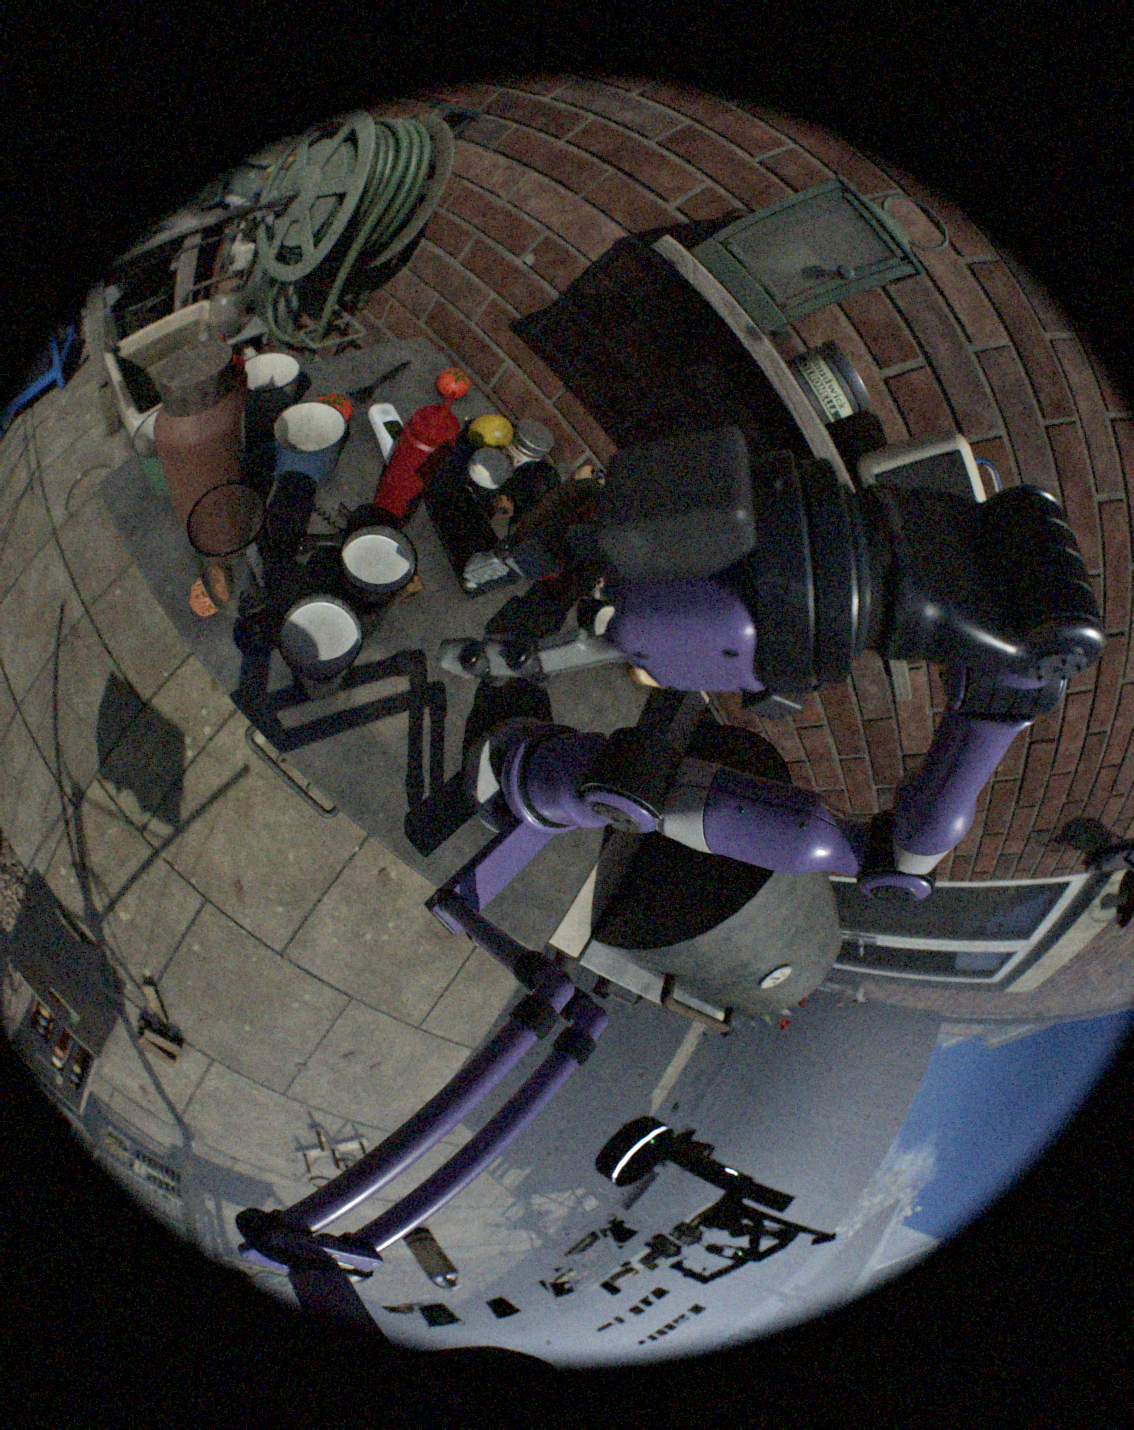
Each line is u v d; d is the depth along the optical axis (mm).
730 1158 1650
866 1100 1399
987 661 57
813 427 230
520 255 287
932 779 133
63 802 441
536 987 178
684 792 281
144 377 352
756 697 167
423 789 412
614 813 293
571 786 336
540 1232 953
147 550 219
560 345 406
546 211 208
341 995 959
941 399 194
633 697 641
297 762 329
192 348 79
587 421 497
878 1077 1494
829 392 219
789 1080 1969
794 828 229
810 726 710
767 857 241
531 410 521
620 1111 1626
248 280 304
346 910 1041
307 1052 818
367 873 1107
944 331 120
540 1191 1171
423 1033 1101
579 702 566
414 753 410
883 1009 1870
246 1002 744
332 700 359
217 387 109
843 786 765
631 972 573
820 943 564
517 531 498
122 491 180
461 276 335
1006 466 182
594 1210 1282
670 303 292
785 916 465
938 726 126
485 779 412
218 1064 583
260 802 924
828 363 198
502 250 284
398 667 407
